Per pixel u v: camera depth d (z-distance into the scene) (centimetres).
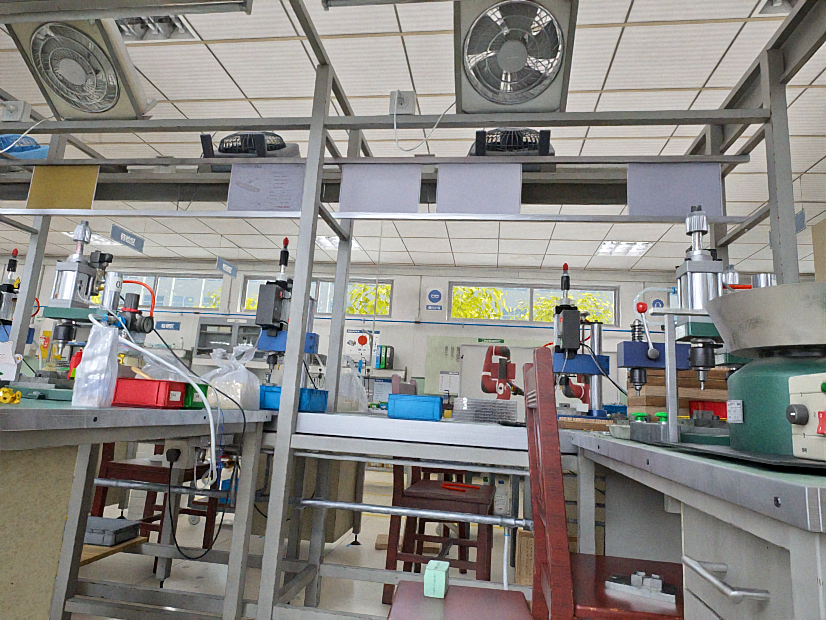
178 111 398.6
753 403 68.7
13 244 817.9
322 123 181.7
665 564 131.4
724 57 301.8
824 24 143.8
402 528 353.3
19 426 75.8
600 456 121.5
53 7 165.9
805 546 40.8
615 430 120.3
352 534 328.1
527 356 652.1
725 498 51.5
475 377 655.1
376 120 179.3
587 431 176.3
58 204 219.8
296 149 255.0
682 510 78.5
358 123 180.1
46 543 88.2
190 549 204.5
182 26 314.7
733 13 269.2
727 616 62.6
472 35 164.3
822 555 39.3
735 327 72.0
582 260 704.1
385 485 540.4
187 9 156.1
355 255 752.0
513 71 164.2
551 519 102.7
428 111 376.2
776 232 154.9
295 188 204.9
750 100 185.0
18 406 83.4
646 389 165.4
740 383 71.2
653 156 186.9
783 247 152.5
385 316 789.5
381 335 771.8
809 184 447.2
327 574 195.5
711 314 77.3
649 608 99.3
